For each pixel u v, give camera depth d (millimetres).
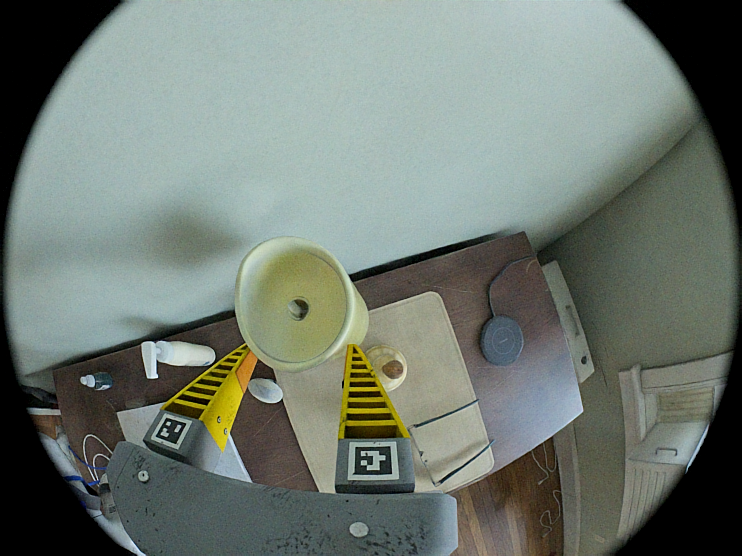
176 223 216
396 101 180
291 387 459
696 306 392
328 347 152
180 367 450
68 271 174
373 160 243
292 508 64
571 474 1039
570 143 294
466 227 507
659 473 341
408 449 96
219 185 199
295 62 125
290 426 442
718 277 291
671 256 487
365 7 100
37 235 106
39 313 185
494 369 497
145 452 70
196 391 125
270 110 153
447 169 294
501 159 301
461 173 311
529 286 552
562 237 1006
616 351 790
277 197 247
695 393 397
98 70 57
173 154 147
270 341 174
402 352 492
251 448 421
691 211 368
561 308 915
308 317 179
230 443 408
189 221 223
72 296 214
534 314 535
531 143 278
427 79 164
